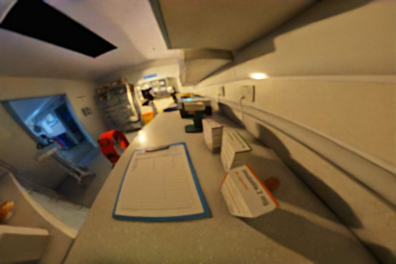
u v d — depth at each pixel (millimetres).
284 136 203
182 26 91
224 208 119
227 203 121
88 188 634
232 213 94
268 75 192
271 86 178
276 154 238
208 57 304
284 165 189
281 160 209
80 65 624
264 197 60
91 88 1550
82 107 1378
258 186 77
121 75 1763
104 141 874
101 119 2158
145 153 324
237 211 76
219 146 298
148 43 820
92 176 875
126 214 93
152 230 70
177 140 408
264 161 228
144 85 2158
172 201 143
